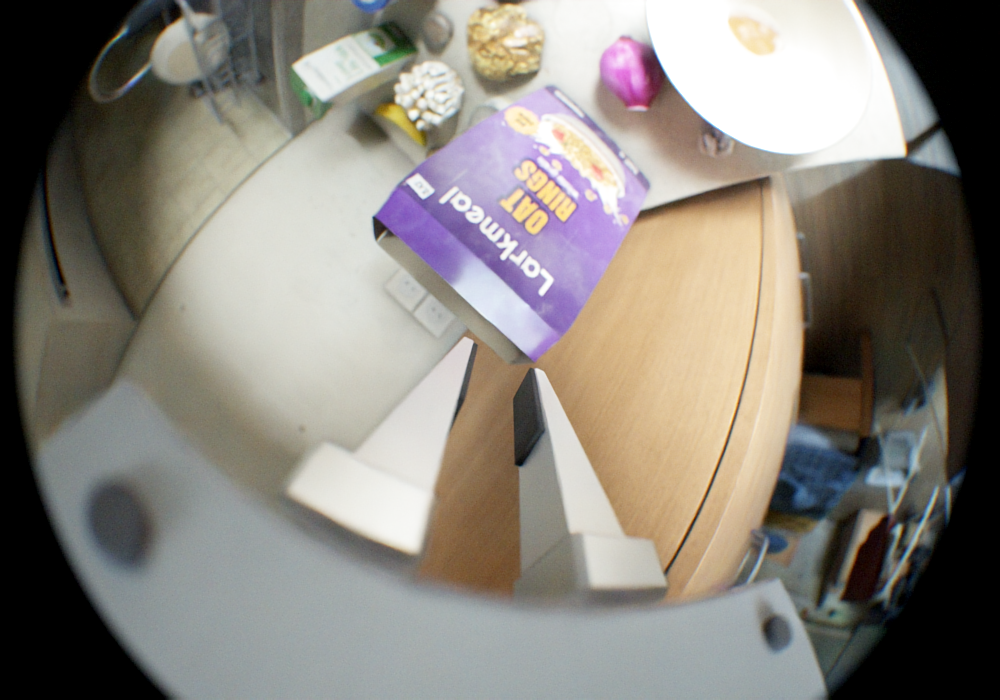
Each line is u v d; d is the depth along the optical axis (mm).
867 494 784
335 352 554
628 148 306
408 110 375
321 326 538
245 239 443
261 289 469
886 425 546
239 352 445
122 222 237
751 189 275
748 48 114
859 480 850
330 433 545
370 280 589
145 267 298
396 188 207
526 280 234
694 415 182
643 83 193
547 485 53
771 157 185
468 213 224
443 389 61
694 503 139
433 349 665
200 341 395
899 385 425
